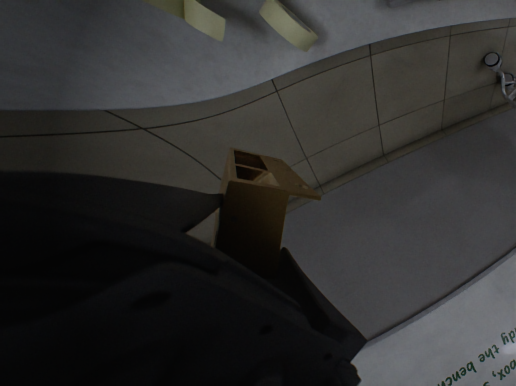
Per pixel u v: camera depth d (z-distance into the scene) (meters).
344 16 0.263
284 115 1.038
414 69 1.306
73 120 0.719
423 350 1.036
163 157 0.848
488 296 1.200
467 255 1.339
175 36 0.201
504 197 1.556
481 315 1.144
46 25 0.186
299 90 1.000
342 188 1.533
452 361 1.010
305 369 0.055
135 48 0.199
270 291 0.060
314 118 1.161
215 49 0.216
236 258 0.094
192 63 0.215
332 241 1.336
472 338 1.077
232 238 0.091
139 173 0.855
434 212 1.476
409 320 1.112
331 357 0.059
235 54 0.225
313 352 0.056
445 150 1.744
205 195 0.080
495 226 1.443
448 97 1.631
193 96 0.231
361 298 1.175
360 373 0.952
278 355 0.050
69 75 0.201
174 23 0.197
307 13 0.237
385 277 1.248
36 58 0.194
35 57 0.193
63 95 0.207
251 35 0.222
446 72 1.454
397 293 1.205
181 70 0.215
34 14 0.183
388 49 1.120
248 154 0.164
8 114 0.690
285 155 1.199
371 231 1.387
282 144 1.141
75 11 0.185
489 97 1.882
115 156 0.799
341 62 1.030
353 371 0.067
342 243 1.334
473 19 0.374
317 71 0.989
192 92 0.229
